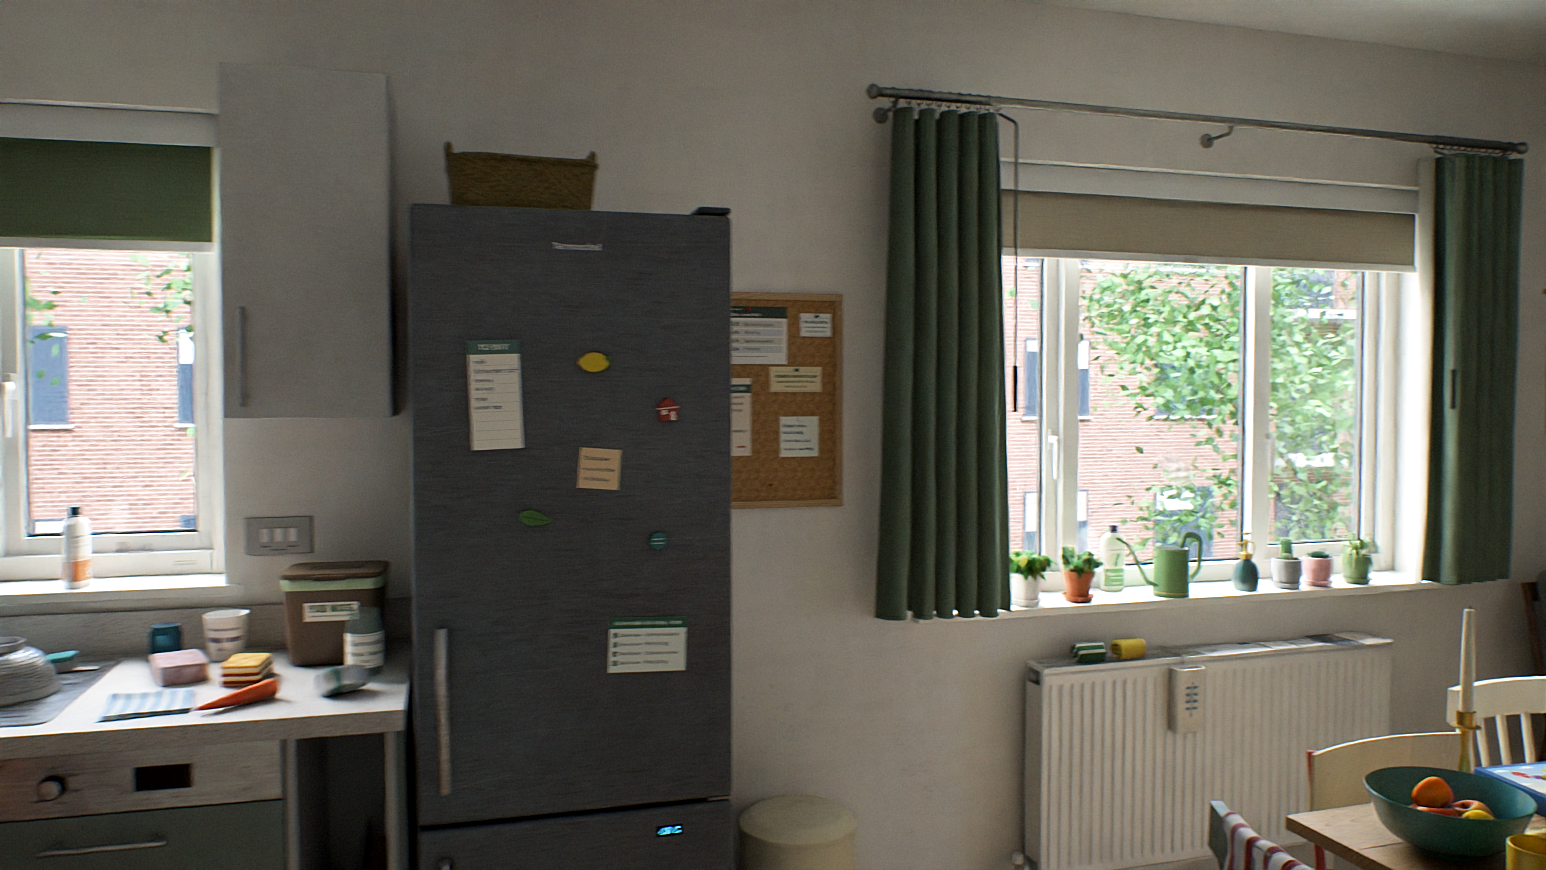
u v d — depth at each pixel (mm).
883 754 3012
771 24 2854
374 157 2286
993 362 2859
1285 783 3231
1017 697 3120
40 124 2434
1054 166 3139
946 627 3051
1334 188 3415
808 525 2929
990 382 2859
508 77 2676
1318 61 3336
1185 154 3214
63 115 2446
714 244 2133
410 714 2374
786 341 2883
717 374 2144
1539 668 3443
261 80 2221
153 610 2480
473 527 2025
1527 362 3611
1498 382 3359
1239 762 3189
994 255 2853
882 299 2966
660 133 2784
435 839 2025
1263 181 3340
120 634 2461
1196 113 3220
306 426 2575
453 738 2028
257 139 2222
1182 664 3112
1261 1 3032
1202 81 3223
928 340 2821
